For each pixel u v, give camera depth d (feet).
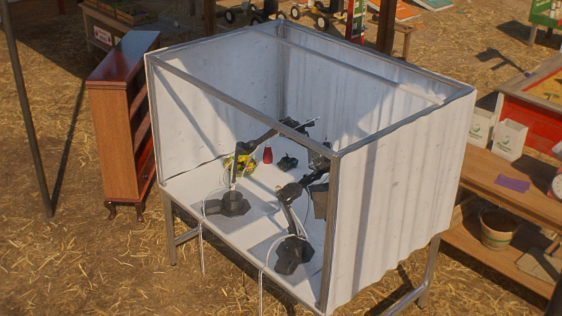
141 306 12.017
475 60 25.447
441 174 9.805
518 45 27.481
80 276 12.762
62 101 20.832
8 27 11.991
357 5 23.889
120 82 12.597
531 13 26.748
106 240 13.913
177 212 15.004
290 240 10.022
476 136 12.956
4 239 13.811
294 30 12.535
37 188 15.816
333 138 12.734
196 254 13.550
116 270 12.979
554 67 20.250
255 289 12.562
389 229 9.263
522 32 29.353
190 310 11.960
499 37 28.430
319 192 11.886
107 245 13.748
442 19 30.910
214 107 12.403
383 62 10.951
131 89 14.654
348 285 8.935
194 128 12.216
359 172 7.865
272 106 13.713
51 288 12.389
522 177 11.889
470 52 26.362
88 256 13.372
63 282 12.570
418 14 30.918
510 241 12.892
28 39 26.862
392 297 12.408
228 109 12.664
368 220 8.599
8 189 15.732
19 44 26.235
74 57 24.799
